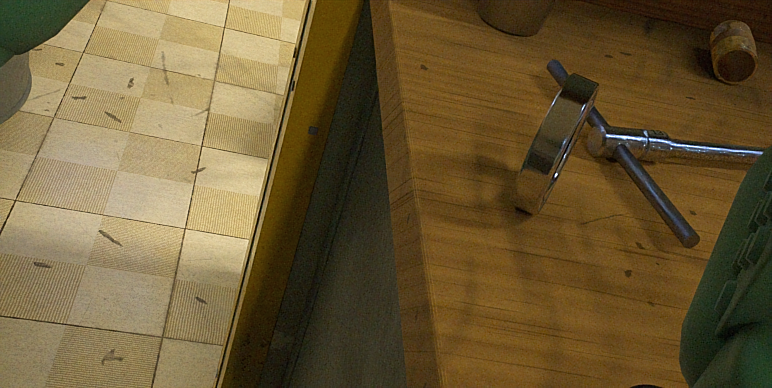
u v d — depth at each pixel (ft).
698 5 2.819
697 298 0.261
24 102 6.772
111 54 7.675
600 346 1.497
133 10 8.384
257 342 3.596
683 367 0.259
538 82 2.249
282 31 8.870
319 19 2.859
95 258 5.708
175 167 6.666
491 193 1.782
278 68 8.262
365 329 2.278
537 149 1.602
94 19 8.061
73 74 7.283
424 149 1.847
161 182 6.483
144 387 5.018
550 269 1.631
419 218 1.654
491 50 2.328
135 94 7.292
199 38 8.306
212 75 7.849
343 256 2.795
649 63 2.536
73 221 5.924
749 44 2.527
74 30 7.821
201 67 7.906
